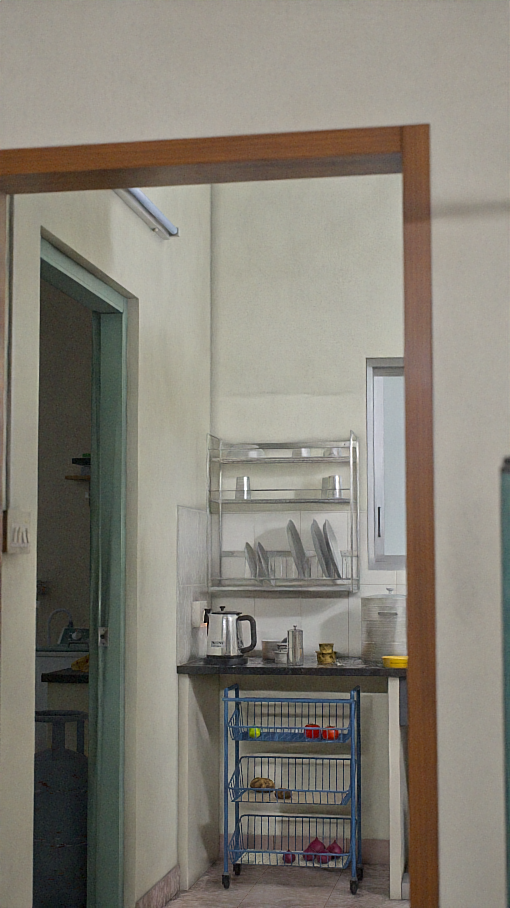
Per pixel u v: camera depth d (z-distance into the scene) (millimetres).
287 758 5309
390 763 4936
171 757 4984
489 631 2700
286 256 5768
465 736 2692
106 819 4441
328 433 5673
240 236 5812
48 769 4578
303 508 5667
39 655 6388
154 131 2915
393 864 4905
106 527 4521
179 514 5136
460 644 2709
